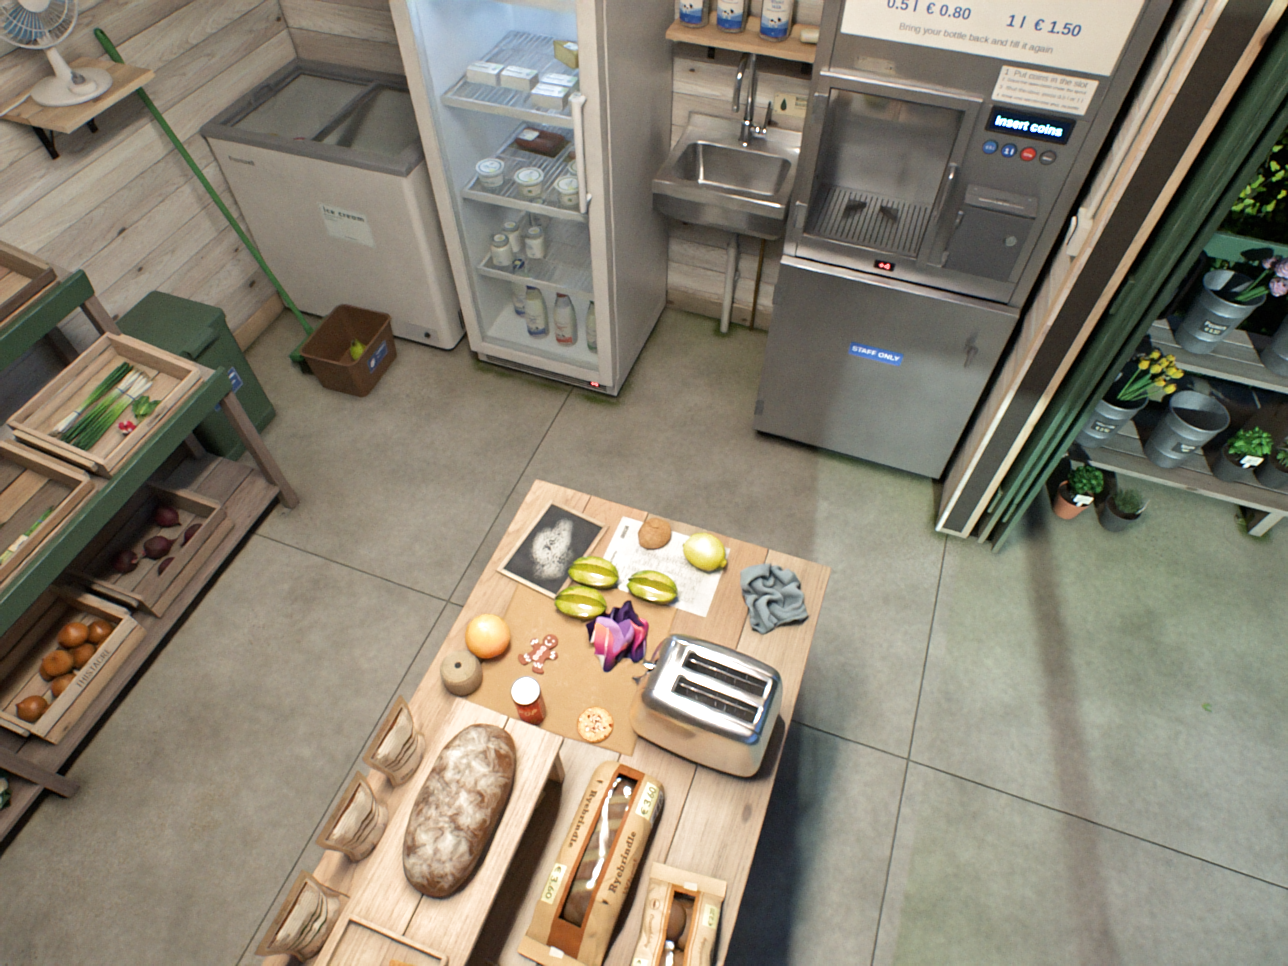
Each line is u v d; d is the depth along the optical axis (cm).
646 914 123.2
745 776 140.1
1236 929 197.9
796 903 202.6
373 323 317.2
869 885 205.0
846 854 209.7
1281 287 230.4
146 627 235.6
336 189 272.6
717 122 268.5
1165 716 231.7
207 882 205.9
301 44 304.7
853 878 206.1
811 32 225.2
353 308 314.3
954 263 201.9
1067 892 203.5
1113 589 257.6
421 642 247.7
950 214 201.2
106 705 222.1
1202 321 249.9
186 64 264.6
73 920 200.5
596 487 283.9
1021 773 222.1
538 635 160.2
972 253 197.9
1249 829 212.4
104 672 221.7
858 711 233.5
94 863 208.7
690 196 252.7
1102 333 194.3
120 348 221.7
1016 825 213.7
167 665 243.1
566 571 168.7
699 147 268.4
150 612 235.8
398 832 119.6
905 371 241.3
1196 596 255.8
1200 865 207.0
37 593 189.0
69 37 226.2
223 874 207.1
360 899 114.0
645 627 159.7
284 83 295.4
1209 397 256.6
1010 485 243.4
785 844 211.3
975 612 252.9
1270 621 250.2
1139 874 205.9
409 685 239.1
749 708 134.6
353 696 237.0
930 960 194.6
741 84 232.9
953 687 237.8
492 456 292.8
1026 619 251.3
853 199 229.1
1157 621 250.5
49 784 210.2
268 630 250.3
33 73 219.9
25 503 196.8
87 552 239.3
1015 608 253.7
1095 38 160.4
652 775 143.3
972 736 228.6
